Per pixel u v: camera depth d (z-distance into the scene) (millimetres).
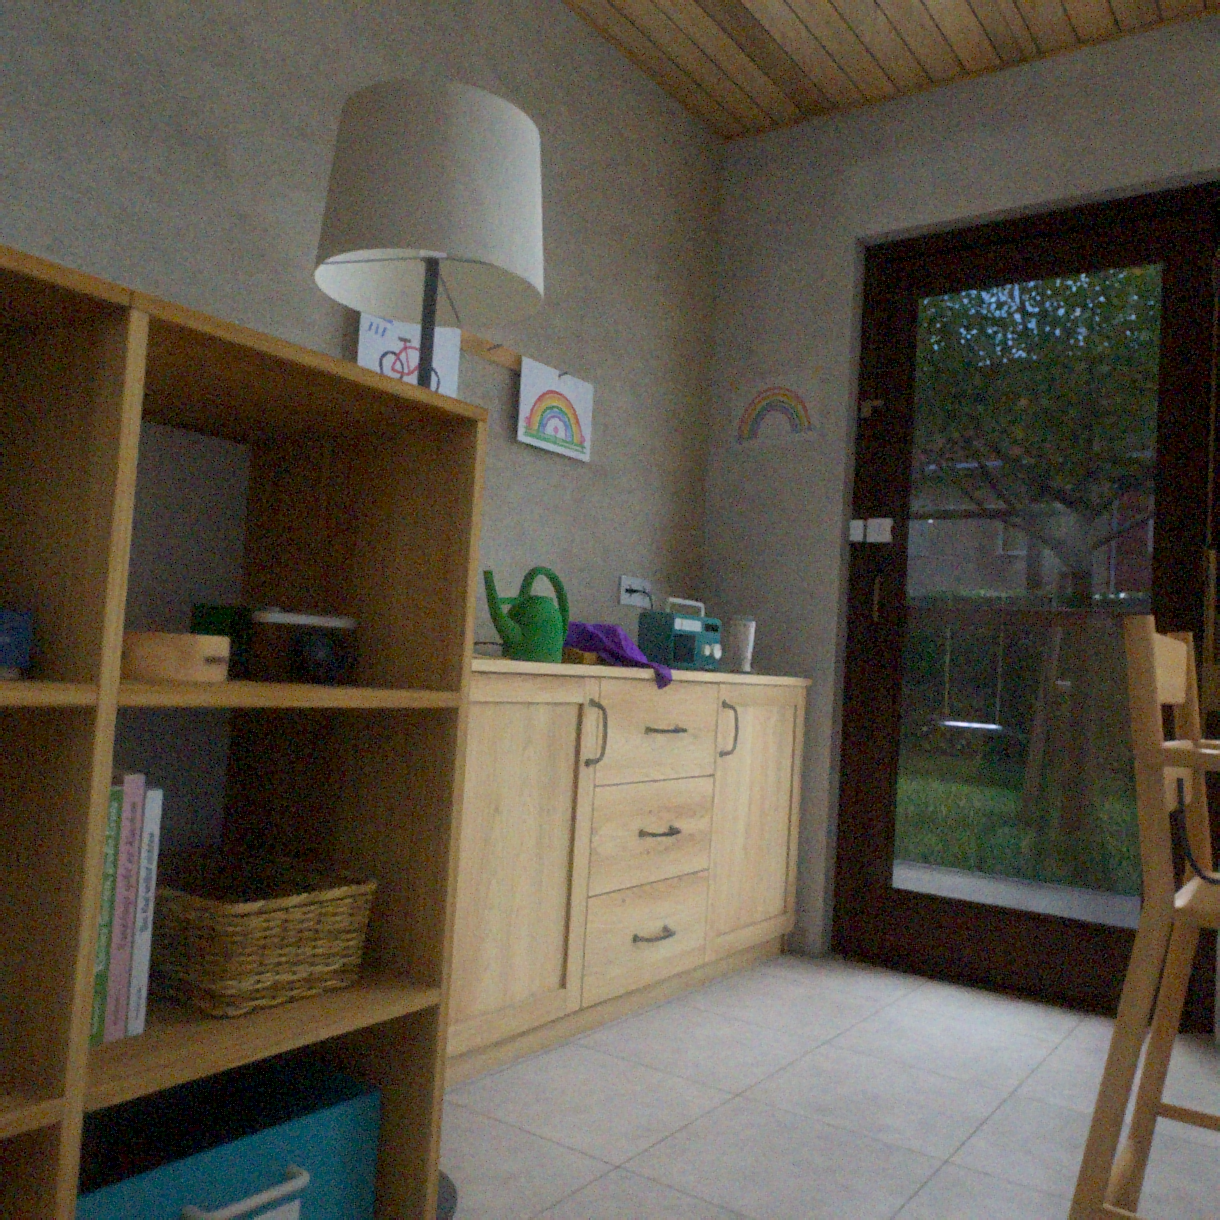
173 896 1127
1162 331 2789
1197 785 1552
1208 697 2658
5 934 965
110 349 938
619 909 2406
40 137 1744
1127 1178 1496
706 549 3456
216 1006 1101
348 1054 1326
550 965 2221
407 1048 1270
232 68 2030
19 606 995
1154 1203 1723
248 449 1528
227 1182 1088
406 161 1487
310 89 2177
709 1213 1607
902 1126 1964
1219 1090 2242
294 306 2155
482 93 1524
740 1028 2453
